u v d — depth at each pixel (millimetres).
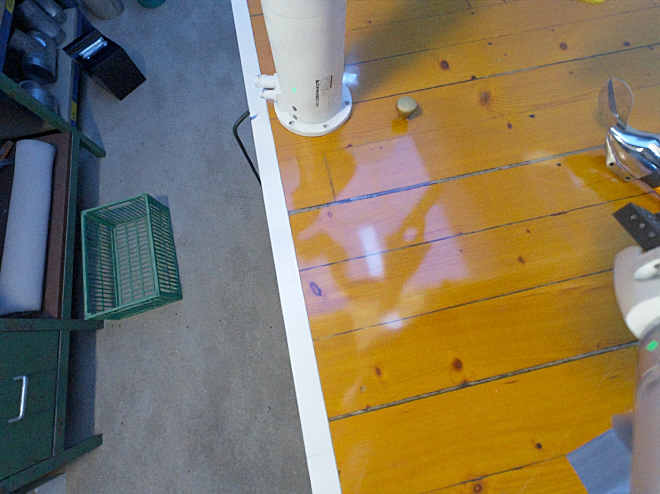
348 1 497
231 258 1257
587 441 276
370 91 428
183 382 1095
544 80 428
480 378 296
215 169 1412
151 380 1100
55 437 882
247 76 448
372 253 344
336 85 353
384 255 343
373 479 270
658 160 325
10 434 771
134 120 1525
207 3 1829
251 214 1326
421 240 348
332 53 305
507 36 460
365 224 357
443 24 472
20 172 1091
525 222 353
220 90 1582
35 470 806
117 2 1770
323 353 308
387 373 300
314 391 298
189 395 1080
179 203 1353
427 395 292
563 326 312
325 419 290
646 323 129
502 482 267
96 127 1515
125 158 1445
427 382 296
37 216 1056
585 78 427
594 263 334
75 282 1236
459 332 312
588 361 299
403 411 288
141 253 1274
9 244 997
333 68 324
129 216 1336
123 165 1431
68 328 1014
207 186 1381
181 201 1356
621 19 467
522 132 397
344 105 407
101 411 1069
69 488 992
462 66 441
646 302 127
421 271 335
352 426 285
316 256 344
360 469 273
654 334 118
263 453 1013
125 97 1580
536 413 285
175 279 1203
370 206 365
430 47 456
